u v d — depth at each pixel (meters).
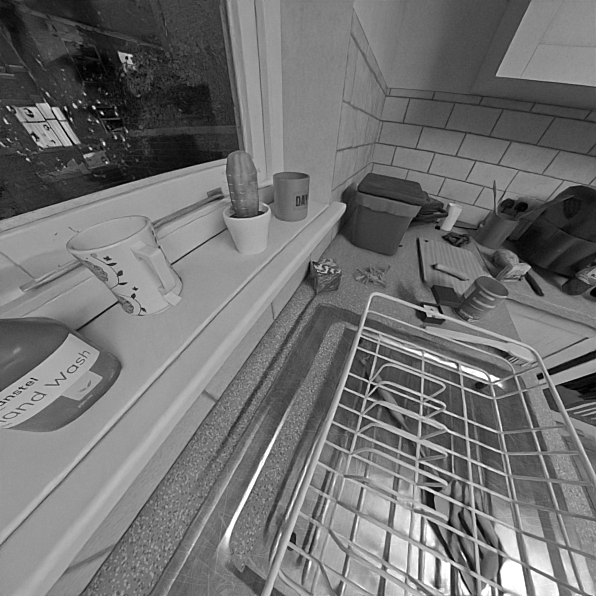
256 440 0.264
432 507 0.213
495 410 0.280
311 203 0.518
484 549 0.180
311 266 0.503
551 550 0.177
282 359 0.367
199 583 0.160
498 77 0.437
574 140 0.580
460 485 0.220
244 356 0.345
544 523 0.194
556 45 0.355
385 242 0.610
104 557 0.162
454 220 0.807
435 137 0.783
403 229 0.558
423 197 0.467
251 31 0.275
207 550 0.178
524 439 0.262
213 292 0.258
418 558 0.181
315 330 0.415
